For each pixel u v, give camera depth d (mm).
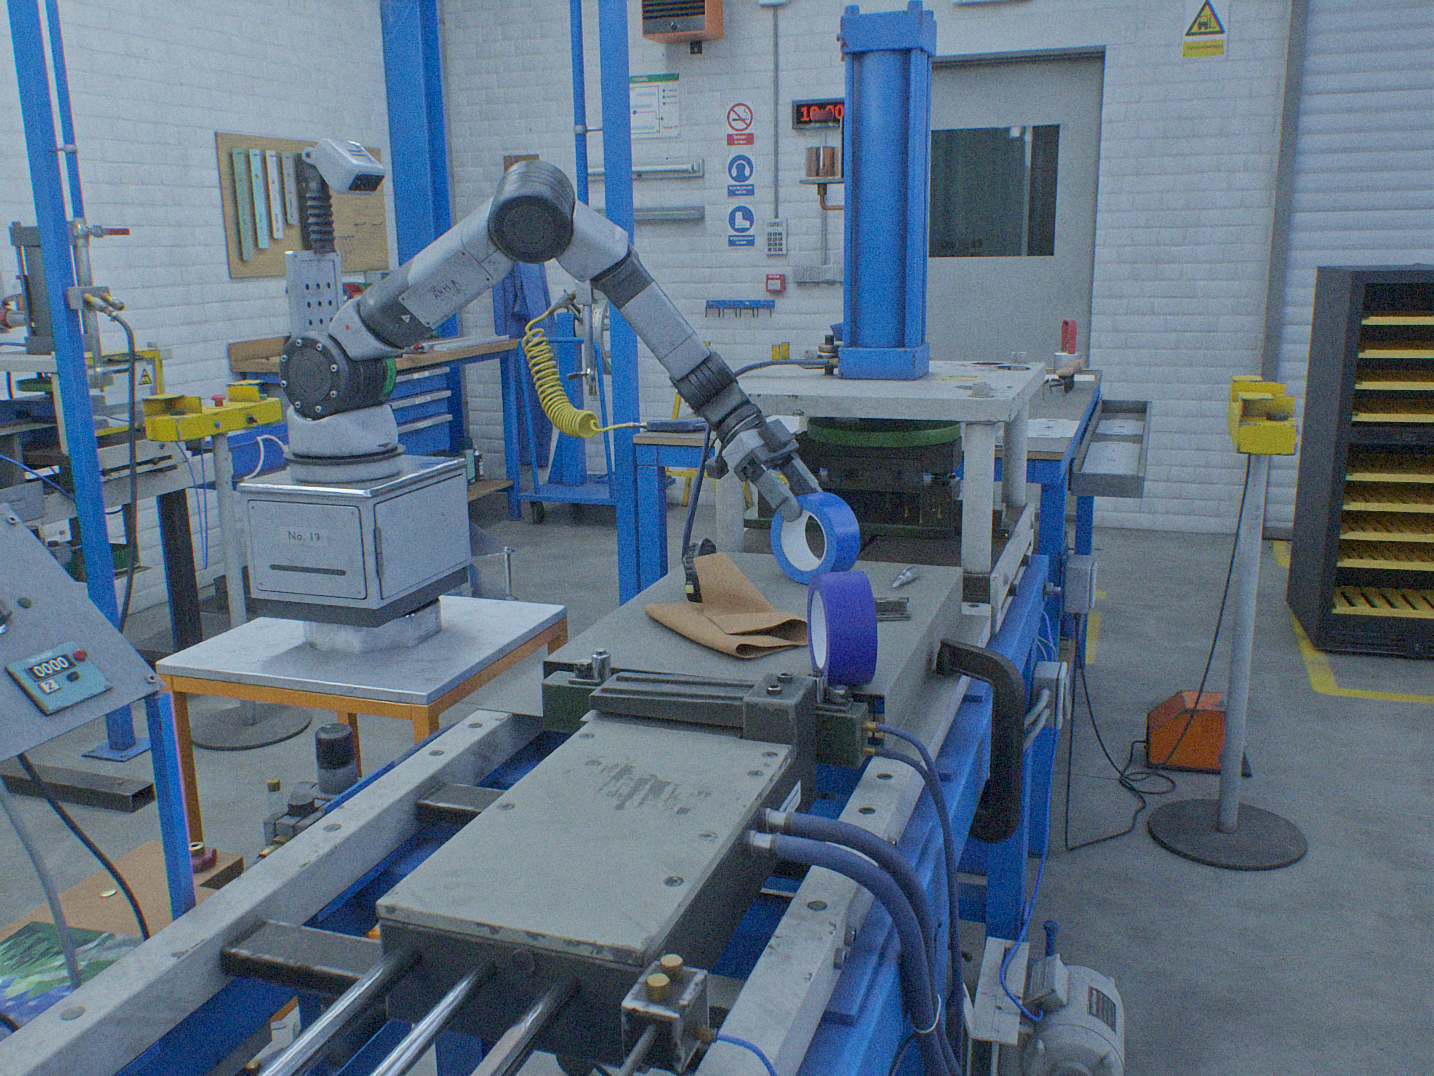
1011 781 1472
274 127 5473
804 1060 914
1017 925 2245
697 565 1525
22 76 3124
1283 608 4671
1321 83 5266
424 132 6198
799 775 1155
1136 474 2675
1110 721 3629
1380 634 4153
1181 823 2968
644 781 1059
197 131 5044
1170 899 2660
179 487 3883
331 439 1671
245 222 5272
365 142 6088
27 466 3682
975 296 6205
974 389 1778
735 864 984
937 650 1578
